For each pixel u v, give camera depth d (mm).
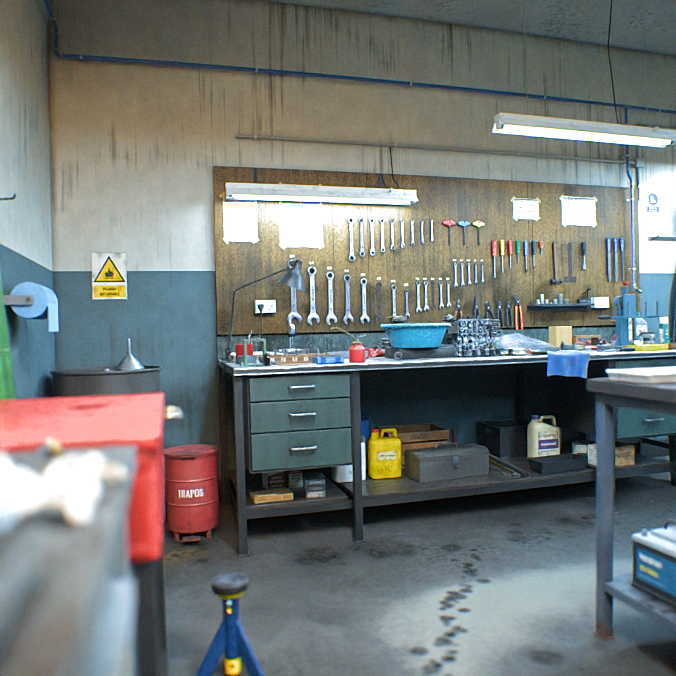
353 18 4060
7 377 2144
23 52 2884
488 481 3404
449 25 4249
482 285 4302
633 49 4673
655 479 4086
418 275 4170
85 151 3621
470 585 2503
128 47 3677
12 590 388
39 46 3261
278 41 3926
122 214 3684
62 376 3116
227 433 3871
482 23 4255
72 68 3593
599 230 4561
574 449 3930
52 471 721
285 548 2992
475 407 4337
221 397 3800
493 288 4325
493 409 4376
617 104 4574
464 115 4287
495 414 4381
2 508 580
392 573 2652
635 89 4683
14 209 2694
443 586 2502
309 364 2975
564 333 4049
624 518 3292
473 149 4289
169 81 3746
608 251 4565
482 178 4330
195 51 3785
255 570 2720
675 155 4794
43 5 3366
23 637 373
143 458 1078
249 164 3887
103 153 3649
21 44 2842
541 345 4456
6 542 455
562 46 4500
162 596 1818
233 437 3881
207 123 3812
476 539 3049
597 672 1827
